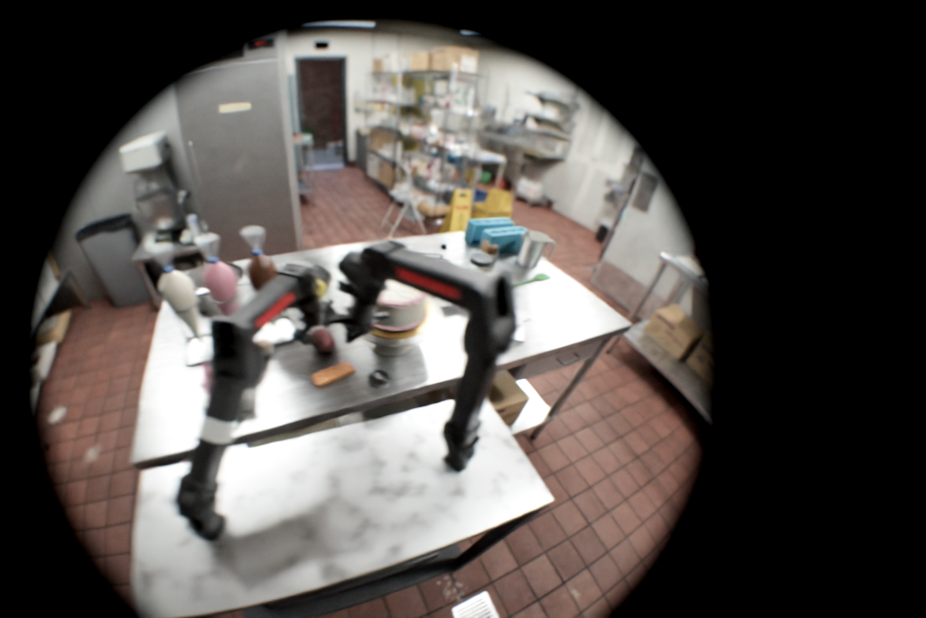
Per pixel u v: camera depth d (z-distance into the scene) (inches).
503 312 18.23
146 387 31.81
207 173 73.96
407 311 31.16
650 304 101.46
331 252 55.46
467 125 249.13
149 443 27.06
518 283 49.07
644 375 85.53
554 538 53.64
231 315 20.74
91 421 67.71
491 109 212.69
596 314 44.73
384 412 50.17
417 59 122.31
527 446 67.99
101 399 72.66
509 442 29.57
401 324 32.11
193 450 20.37
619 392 80.23
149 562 20.59
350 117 228.67
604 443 68.65
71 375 77.90
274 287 23.81
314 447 28.61
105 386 75.81
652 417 74.14
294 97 194.42
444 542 23.04
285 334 38.62
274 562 21.59
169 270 28.04
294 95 204.55
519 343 38.99
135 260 81.87
